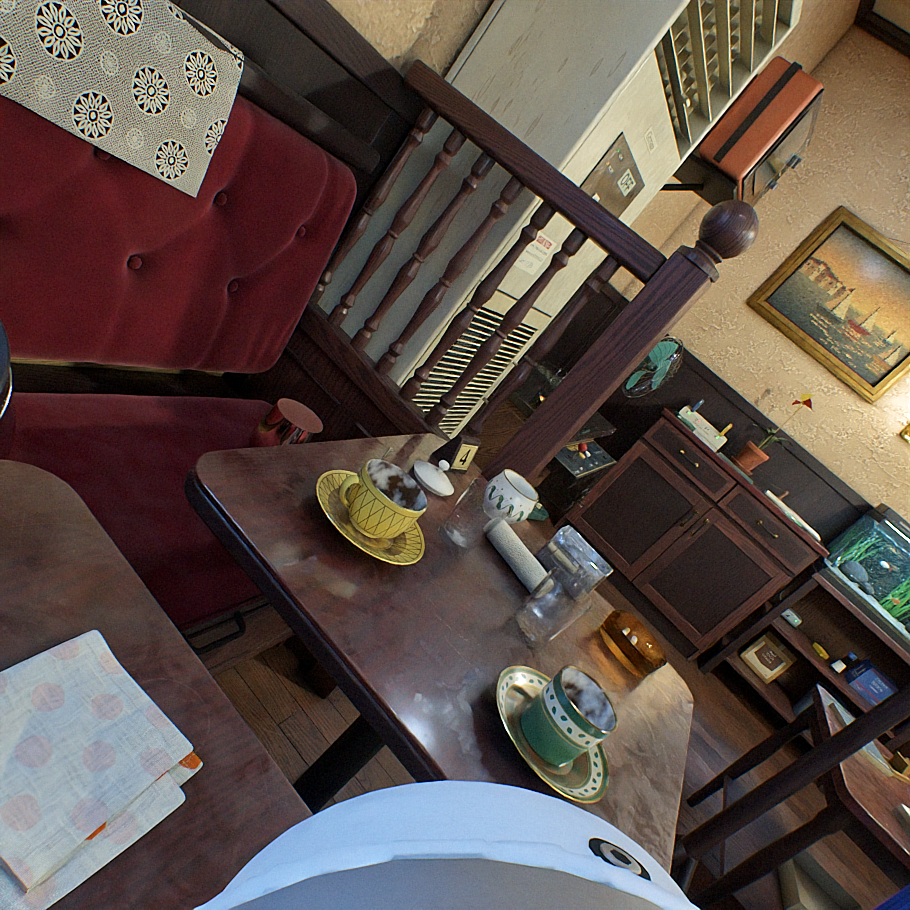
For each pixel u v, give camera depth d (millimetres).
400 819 82
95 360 952
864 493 2935
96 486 799
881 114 2779
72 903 290
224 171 902
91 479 802
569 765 605
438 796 88
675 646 2964
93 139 732
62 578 413
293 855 80
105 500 792
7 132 662
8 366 493
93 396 934
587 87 1120
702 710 2616
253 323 1144
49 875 290
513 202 1107
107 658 387
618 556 3011
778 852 1408
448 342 1172
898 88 2745
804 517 3043
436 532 811
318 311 1291
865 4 2664
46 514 443
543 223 1079
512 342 1672
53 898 285
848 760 1475
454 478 993
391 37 1091
